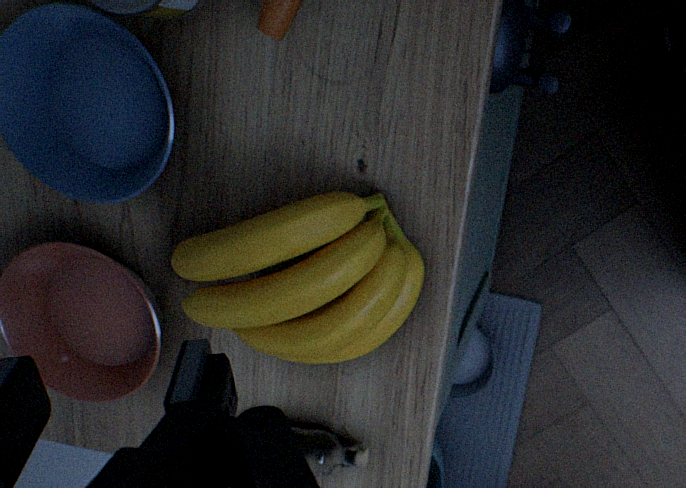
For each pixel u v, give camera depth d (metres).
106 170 0.575
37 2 0.542
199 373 0.212
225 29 0.538
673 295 1.353
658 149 1.261
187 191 0.585
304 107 0.554
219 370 0.217
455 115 0.548
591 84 1.231
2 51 0.522
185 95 0.558
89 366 0.638
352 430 0.653
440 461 1.429
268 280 0.522
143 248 0.606
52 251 0.581
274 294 0.516
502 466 1.506
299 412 0.651
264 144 0.567
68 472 0.864
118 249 0.608
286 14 0.490
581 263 1.344
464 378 1.435
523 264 1.353
